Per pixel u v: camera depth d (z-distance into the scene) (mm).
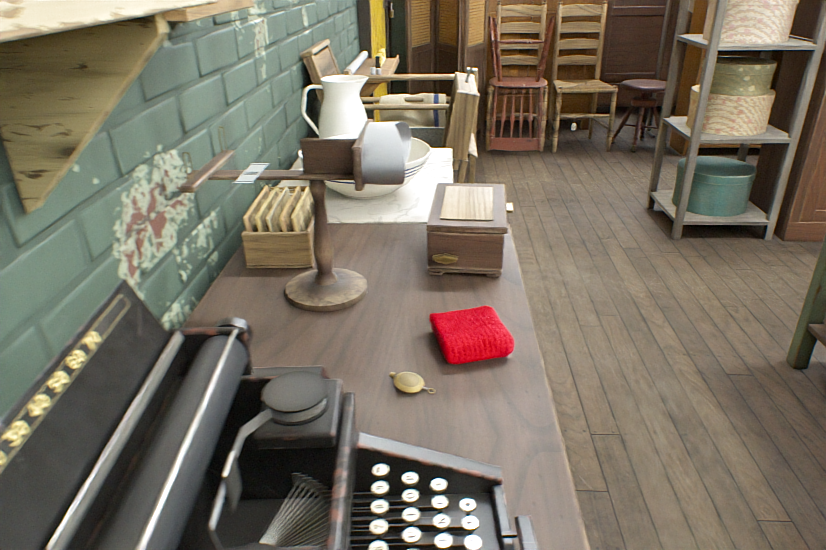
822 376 2017
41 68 557
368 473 598
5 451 323
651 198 3361
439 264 1066
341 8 2558
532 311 2416
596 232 3107
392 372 801
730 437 1767
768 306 2426
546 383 801
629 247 2940
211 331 505
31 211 640
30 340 644
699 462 1681
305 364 846
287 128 1704
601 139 4713
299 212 1130
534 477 655
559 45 4430
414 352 869
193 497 376
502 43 4252
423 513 592
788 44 2610
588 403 1910
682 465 1672
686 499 1566
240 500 610
